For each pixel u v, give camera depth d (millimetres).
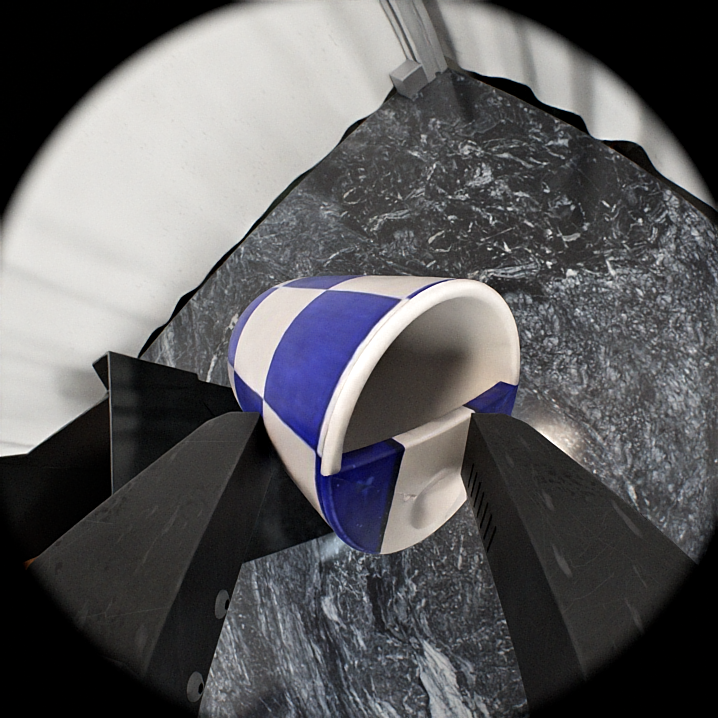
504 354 115
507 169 392
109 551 58
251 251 572
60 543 58
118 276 537
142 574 54
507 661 277
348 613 356
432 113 465
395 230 445
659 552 56
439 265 404
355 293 89
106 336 599
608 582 52
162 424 217
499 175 395
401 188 457
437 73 481
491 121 417
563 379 316
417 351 147
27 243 409
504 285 363
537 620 55
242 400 117
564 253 341
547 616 52
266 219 574
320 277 121
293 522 317
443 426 97
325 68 445
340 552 377
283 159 529
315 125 497
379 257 447
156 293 602
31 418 631
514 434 91
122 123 371
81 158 373
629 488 270
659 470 262
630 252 310
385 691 316
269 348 99
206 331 577
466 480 105
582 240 335
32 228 403
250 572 425
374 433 152
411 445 88
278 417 89
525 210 370
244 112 443
